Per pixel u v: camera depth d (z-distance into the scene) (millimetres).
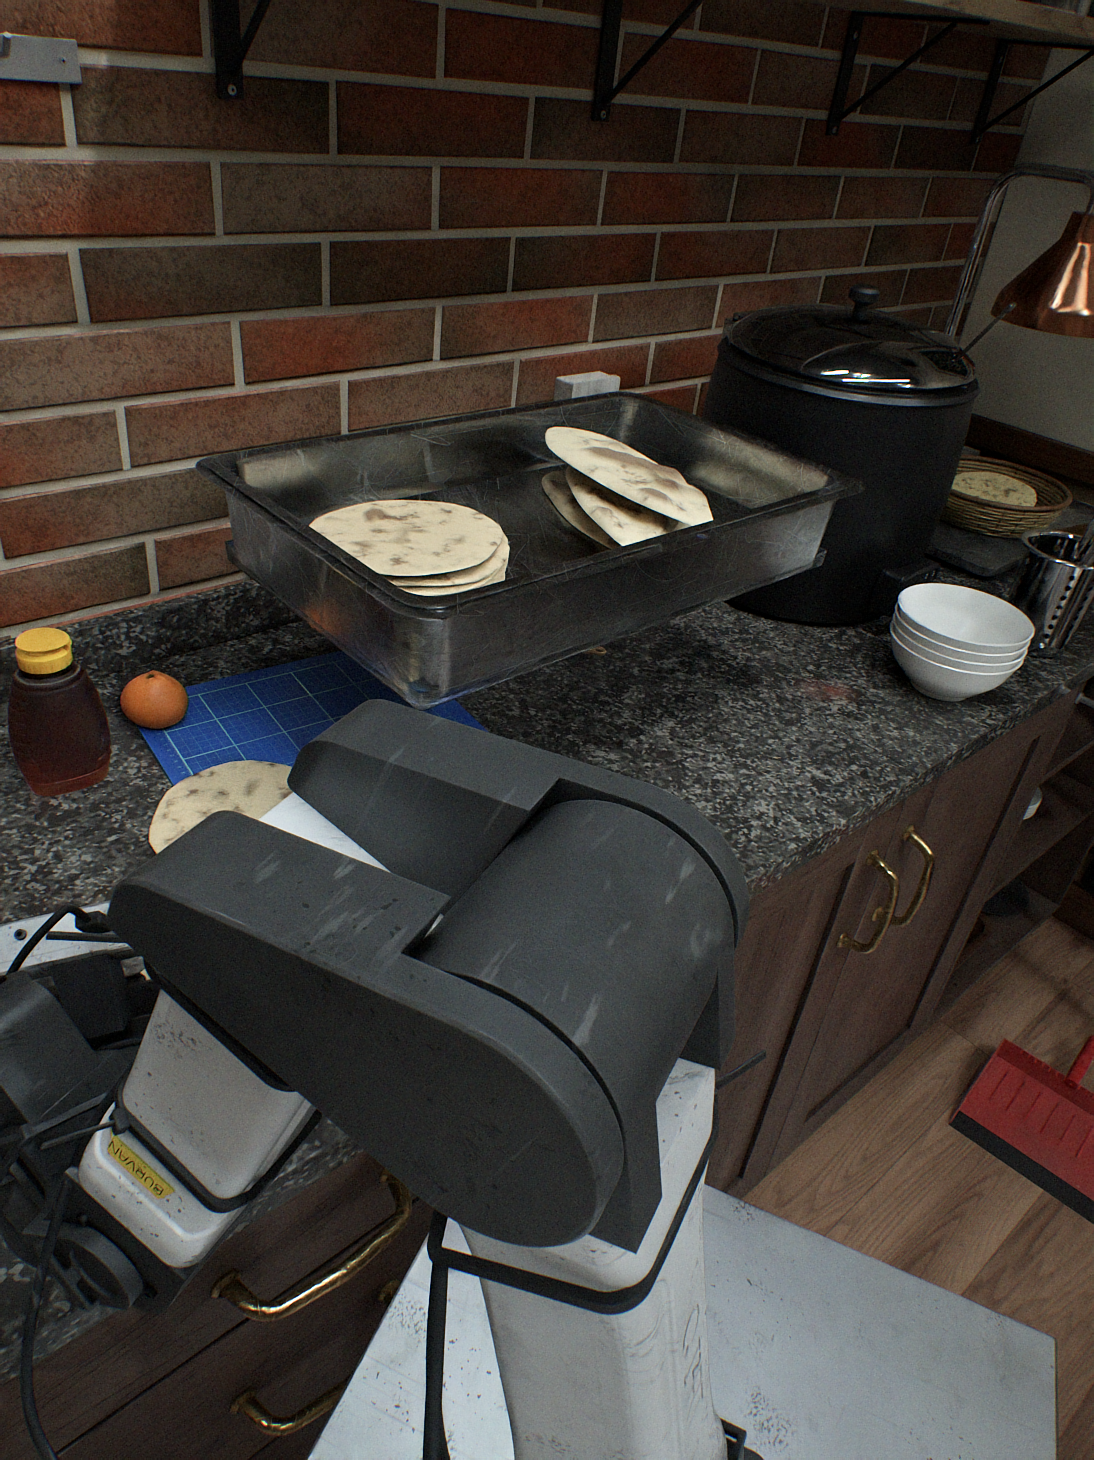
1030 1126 1718
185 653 1102
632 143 1221
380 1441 476
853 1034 1467
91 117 840
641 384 1432
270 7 889
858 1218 1551
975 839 1399
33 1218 416
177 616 1074
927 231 1718
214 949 213
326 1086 217
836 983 1259
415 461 998
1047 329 1427
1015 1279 1495
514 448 1076
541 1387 280
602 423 1148
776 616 1317
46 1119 398
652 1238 232
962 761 1164
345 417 1141
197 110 890
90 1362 596
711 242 1388
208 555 1106
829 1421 502
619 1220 210
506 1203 205
